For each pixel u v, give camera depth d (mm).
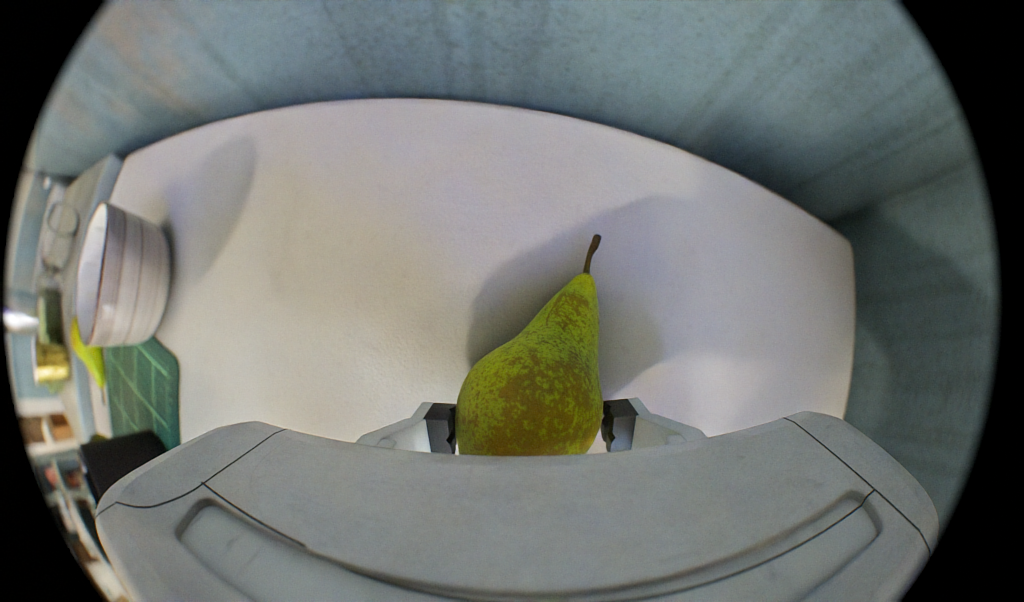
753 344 149
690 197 157
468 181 154
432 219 152
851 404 170
